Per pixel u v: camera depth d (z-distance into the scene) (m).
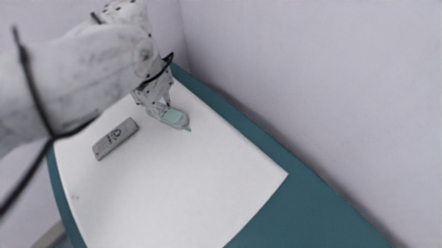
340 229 0.276
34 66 0.061
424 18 0.094
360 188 0.415
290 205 0.319
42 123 0.079
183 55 0.743
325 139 0.445
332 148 0.440
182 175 0.363
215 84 0.757
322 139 0.455
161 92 0.334
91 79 0.098
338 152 0.427
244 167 0.371
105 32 0.101
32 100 0.066
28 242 0.508
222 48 0.550
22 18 0.189
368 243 0.243
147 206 0.324
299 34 0.312
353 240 0.256
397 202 0.297
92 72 0.097
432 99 0.141
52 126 0.087
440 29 0.079
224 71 0.636
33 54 0.060
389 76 0.203
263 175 0.359
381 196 0.347
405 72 0.171
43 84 0.069
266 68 0.463
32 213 0.491
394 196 0.302
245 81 0.580
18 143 0.072
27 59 0.056
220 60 0.607
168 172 0.366
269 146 0.397
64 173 0.354
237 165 0.374
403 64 0.167
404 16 0.122
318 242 0.269
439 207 0.163
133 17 0.170
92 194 0.330
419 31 0.113
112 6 0.161
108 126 0.437
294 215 0.307
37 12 0.215
